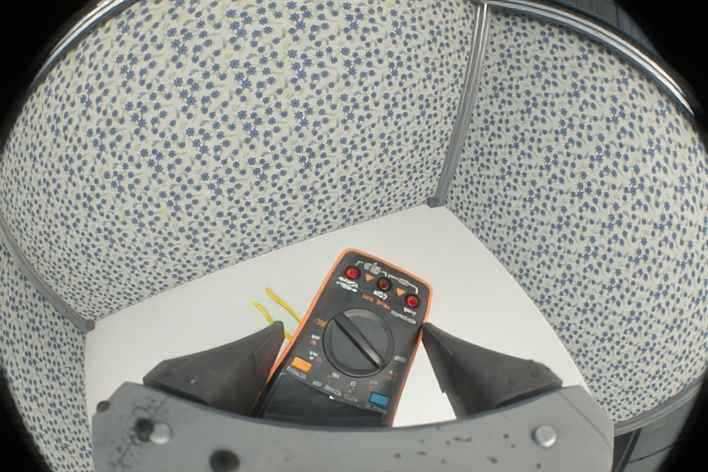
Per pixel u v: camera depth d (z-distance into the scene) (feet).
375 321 0.390
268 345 0.319
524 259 1.645
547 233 1.362
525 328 1.493
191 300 1.548
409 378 1.299
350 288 0.415
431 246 2.003
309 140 1.344
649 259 0.549
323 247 1.945
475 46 1.091
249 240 1.703
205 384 0.176
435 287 1.732
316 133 1.327
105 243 0.971
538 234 1.445
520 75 0.986
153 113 0.714
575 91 0.680
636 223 0.618
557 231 1.270
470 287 1.739
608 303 0.922
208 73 0.741
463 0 0.751
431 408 1.172
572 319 1.263
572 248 1.177
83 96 0.305
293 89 1.042
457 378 0.245
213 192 1.272
